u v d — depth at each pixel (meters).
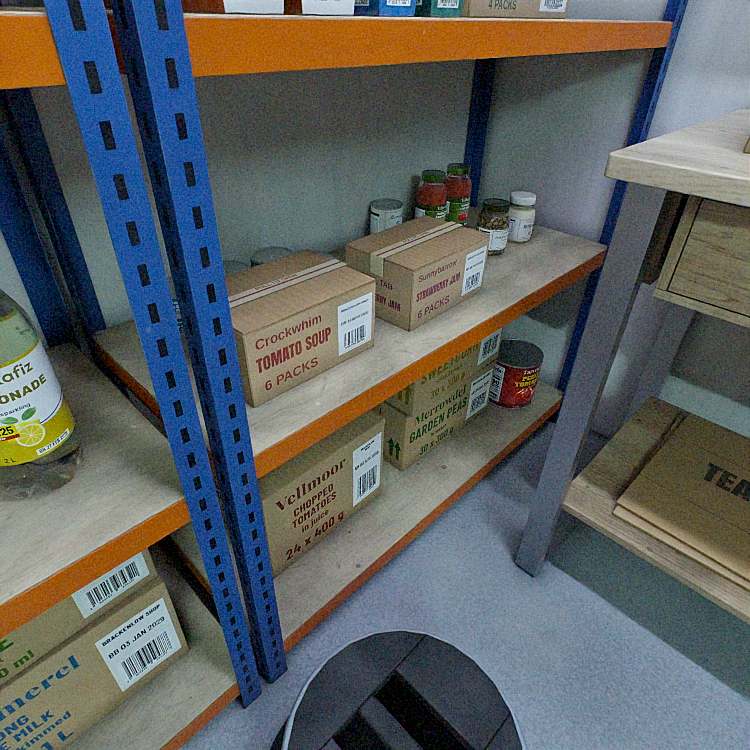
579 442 0.917
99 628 0.739
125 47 0.395
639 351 1.377
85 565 0.543
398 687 0.777
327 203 1.168
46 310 0.835
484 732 0.561
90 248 0.847
